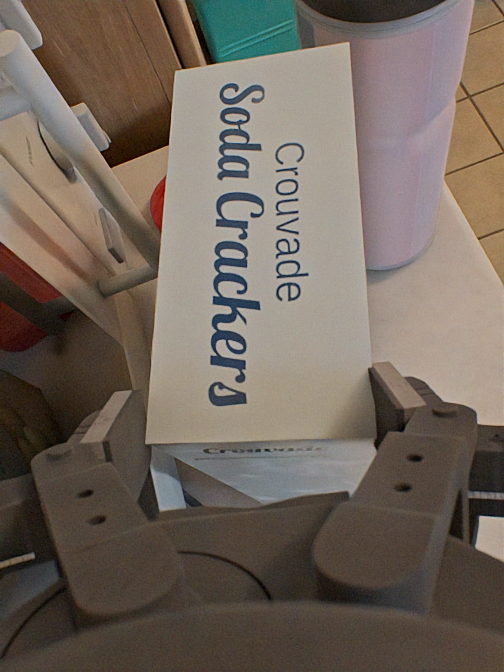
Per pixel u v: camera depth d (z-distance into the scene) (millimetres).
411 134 266
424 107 244
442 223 380
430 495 75
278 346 156
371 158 275
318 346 154
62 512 82
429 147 272
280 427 148
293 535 80
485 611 62
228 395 154
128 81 427
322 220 168
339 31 210
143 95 442
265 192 176
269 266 166
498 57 1536
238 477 213
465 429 104
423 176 291
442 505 72
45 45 384
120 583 61
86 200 355
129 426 140
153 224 431
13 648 65
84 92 424
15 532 109
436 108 250
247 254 169
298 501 91
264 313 161
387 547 61
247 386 154
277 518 85
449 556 72
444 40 217
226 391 155
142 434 153
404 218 320
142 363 347
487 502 108
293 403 150
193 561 77
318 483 226
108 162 492
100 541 70
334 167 174
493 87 1505
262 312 161
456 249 371
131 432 141
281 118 185
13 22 255
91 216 353
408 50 214
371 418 144
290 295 161
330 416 146
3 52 179
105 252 355
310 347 154
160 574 61
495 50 1546
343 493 91
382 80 227
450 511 77
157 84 436
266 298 163
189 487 351
